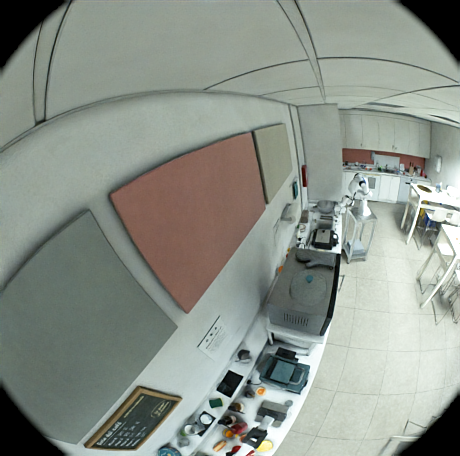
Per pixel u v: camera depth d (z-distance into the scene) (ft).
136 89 1.009
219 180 2.232
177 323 1.940
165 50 0.598
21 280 0.470
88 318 0.921
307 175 7.918
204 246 2.114
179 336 1.970
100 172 1.072
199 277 2.080
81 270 0.914
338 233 6.660
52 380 0.428
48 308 0.633
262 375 2.566
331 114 6.012
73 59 0.250
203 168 1.950
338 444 1.507
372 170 11.490
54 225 0.787
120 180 1.244
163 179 1.509
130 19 0.222
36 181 0.611
